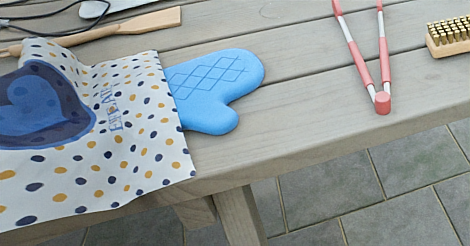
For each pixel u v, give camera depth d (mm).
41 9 813
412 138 1524
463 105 617
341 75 657
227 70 630
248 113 593
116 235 1195
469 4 822
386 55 661
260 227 677
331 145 560
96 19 782
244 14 791
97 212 476
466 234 1241
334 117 587
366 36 737
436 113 604
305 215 1285
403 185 1371
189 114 559
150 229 1219
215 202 604
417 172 1410
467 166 1430
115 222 1229
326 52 701
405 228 1255
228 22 770
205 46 713
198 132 564
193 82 609
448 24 702
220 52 664
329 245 1210
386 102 577
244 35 738
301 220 1272
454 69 669
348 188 1361
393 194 1345
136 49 707
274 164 541
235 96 603
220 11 800
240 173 528
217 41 724
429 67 672
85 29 743
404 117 588
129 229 1213
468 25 678
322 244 1212
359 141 577
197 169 516
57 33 752
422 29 755
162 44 718
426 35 703
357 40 728
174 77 617
